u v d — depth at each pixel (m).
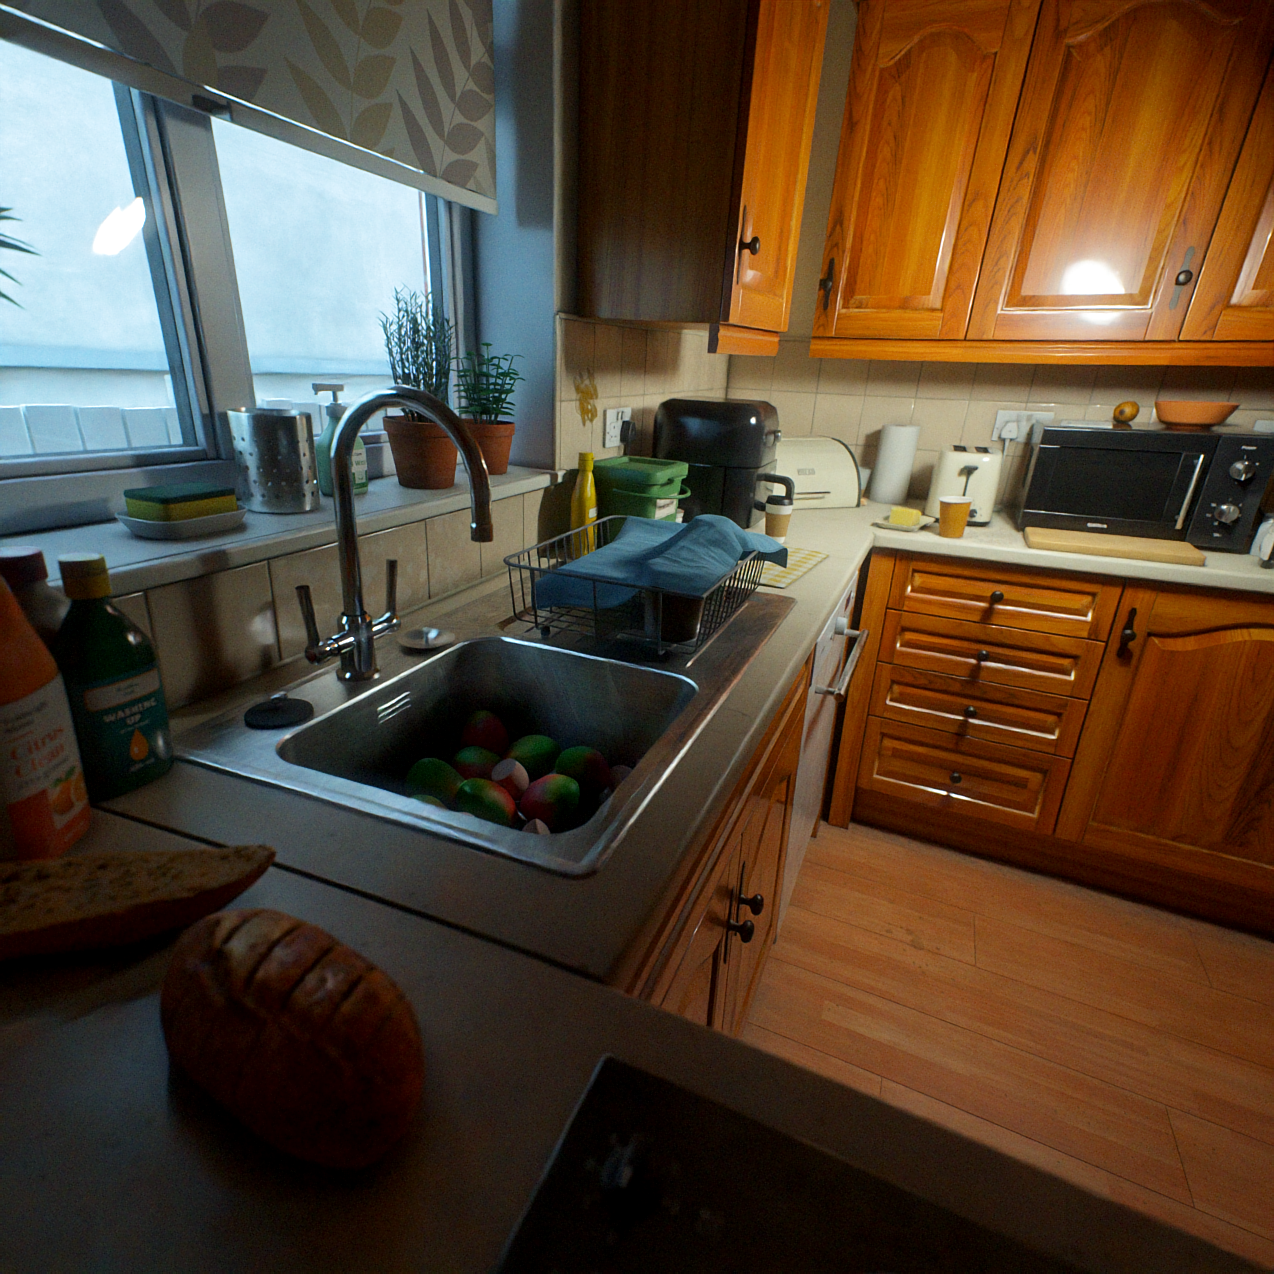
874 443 2.515
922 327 2.086
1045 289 1.967
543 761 1.041
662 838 0.694
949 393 2.394
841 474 2.302
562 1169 0.417
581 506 1.551
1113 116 1.835
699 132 1.400
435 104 1.268
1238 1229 1.362
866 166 2.040
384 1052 0.429
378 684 0.965
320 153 1.077
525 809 0.958
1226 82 1.755
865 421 2.506
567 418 1.612
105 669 0.685
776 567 1.590
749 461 1.805
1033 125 1.888
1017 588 1.943
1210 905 2.063
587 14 1.418
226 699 0.914
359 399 0.852
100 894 0.552
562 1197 0.405
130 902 0.548
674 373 2.150
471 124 1.355
